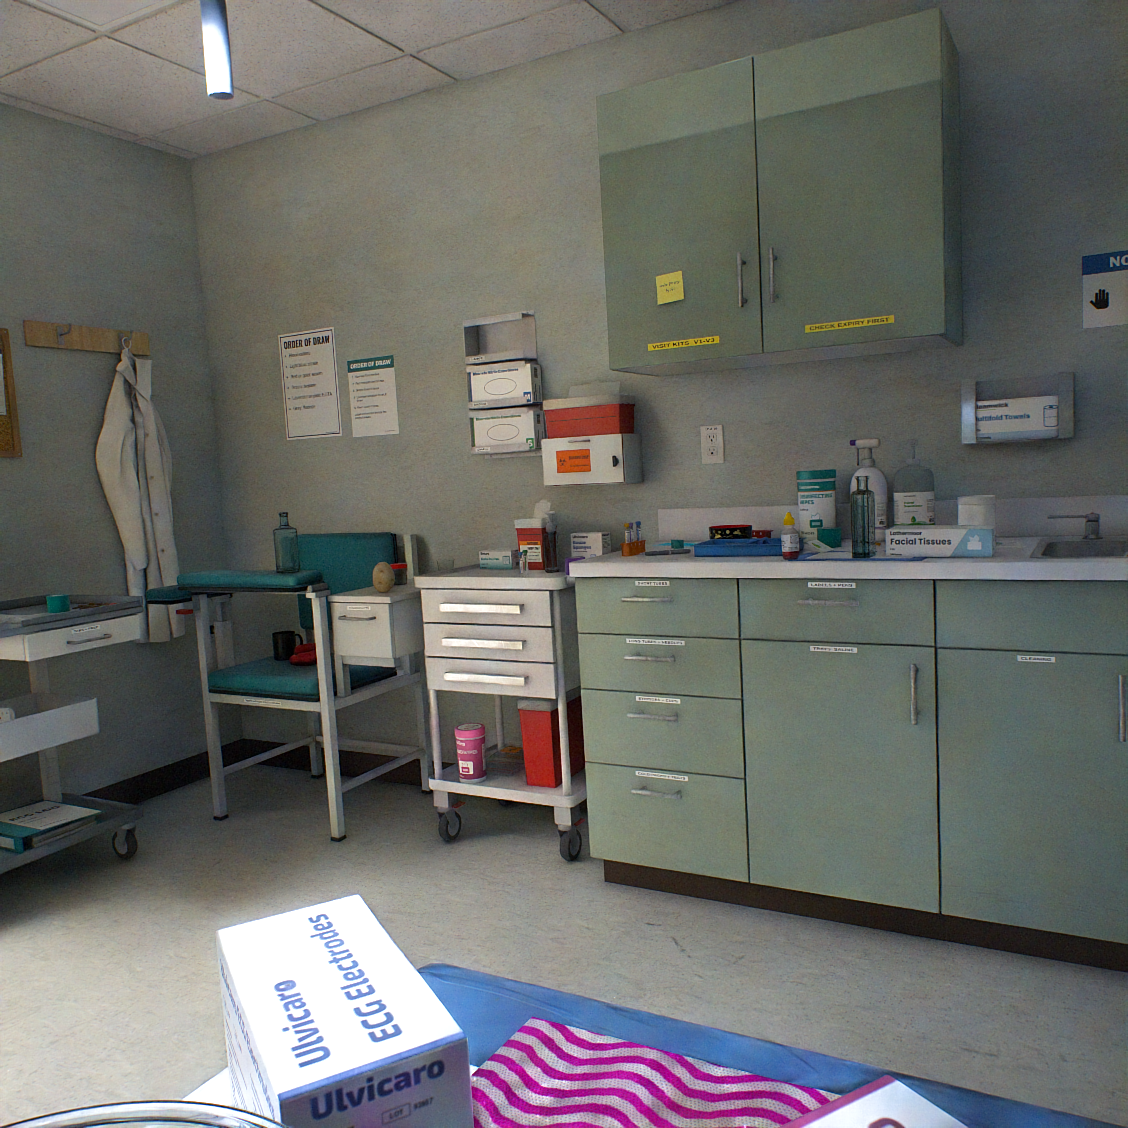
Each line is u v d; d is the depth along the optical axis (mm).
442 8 2712
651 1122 495
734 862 2447
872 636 2219
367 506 3640
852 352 2621
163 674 3757
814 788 2326
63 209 3397
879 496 2629
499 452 3236
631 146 2635
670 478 3048
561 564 3208
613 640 2538
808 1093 511
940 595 2138
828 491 2680
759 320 2524
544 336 3202
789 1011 2046
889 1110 407
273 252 3716
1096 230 2427
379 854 3020
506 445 3219
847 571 2204
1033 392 2533
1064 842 2076
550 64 3079
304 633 3764
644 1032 576
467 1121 369
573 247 3115
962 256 2579
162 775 3749
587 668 2585
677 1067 540
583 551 3067
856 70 2342
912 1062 1853
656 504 3081
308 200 3606
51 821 2915
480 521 3406
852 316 2412
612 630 2536
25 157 3277
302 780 3809
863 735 2255
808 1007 2057
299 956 437
